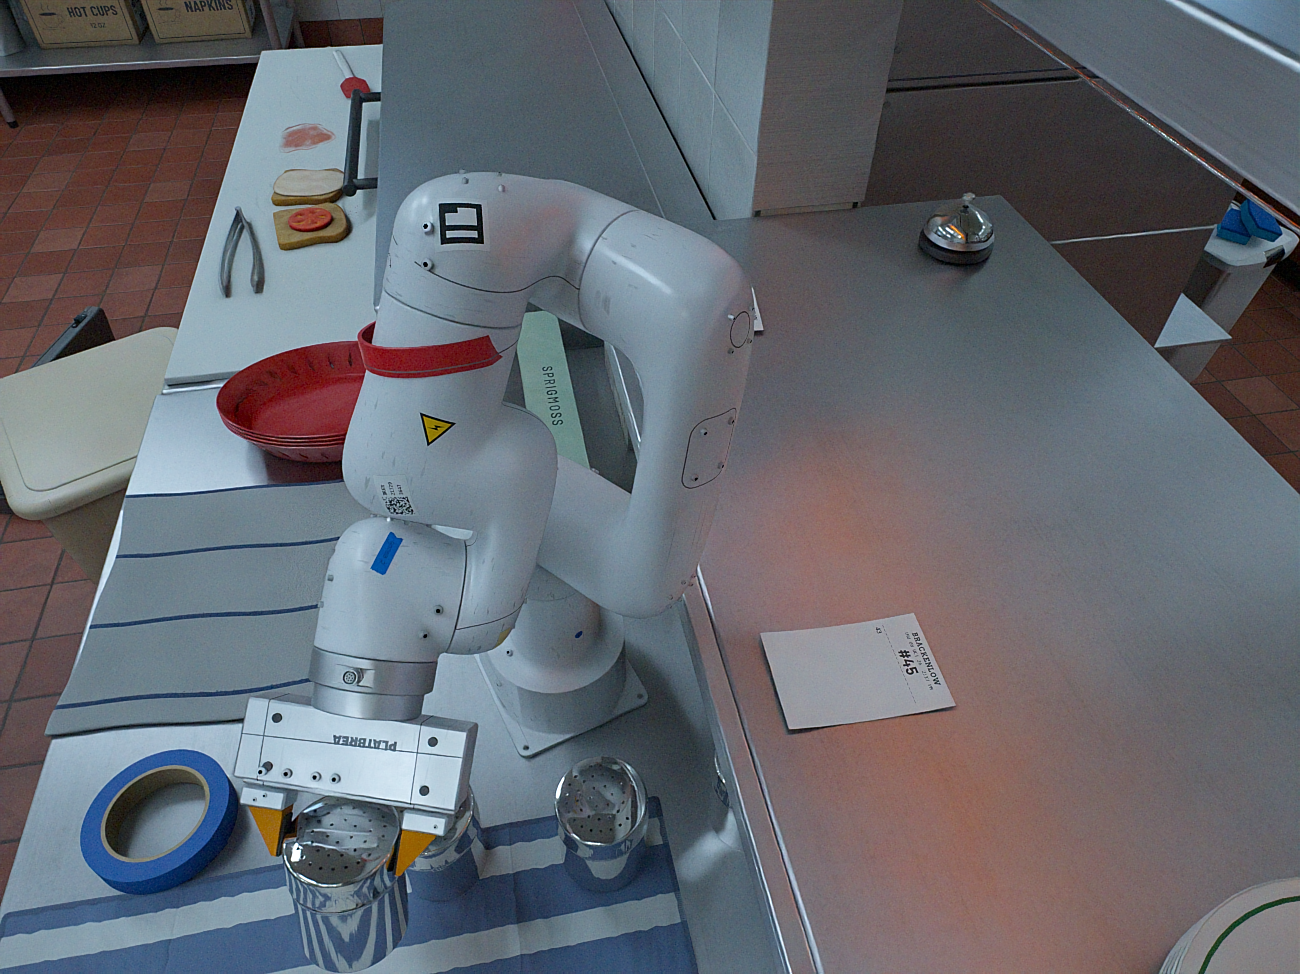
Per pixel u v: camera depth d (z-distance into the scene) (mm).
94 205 3330
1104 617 676
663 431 513
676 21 1354
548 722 782
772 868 541
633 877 708
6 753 1764
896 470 787
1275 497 769
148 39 3893
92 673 837
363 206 1489
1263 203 415
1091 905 526
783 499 760
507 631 574
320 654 538
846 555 716
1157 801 572
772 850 548
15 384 1746
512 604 557
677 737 803
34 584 2063
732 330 493
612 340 520
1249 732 608
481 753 789
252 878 709
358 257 1375
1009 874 538
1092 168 1319
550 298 529
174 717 805
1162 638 663
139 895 698
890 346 918
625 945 678
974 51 1156
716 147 1224
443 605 546
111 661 847
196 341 1216
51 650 1935
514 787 767
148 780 749
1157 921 520
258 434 1003
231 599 901
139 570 926
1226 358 2745
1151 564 713
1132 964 503
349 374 1135
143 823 741
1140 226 1413
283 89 1833
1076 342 927
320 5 4284
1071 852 548
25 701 1847
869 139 1068
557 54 1639
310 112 1754
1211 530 741
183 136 3758
